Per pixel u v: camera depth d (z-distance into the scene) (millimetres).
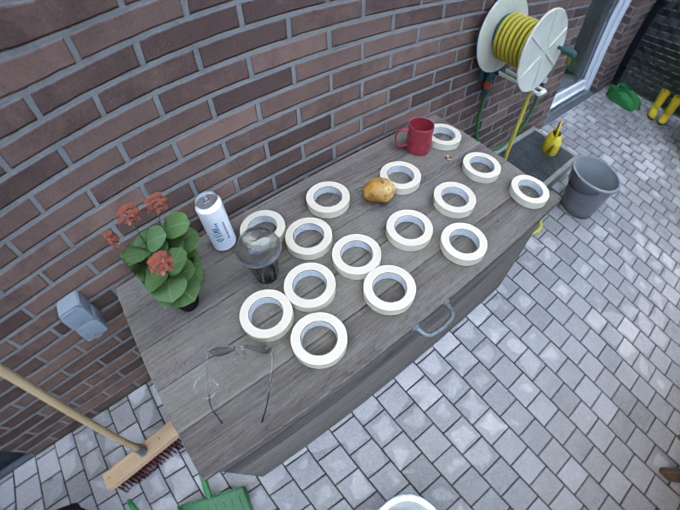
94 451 1106
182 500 1033
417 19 930
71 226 696
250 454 749
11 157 513
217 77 709
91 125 593
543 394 1212
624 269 1516
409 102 1177
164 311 816
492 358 1308
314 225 931
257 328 763
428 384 1264
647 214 1725
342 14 781
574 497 986
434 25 985
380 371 995
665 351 1261
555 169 1831
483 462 1090
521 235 923
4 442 929
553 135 1809
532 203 961
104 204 725
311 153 1057
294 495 1054
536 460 1076
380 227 947
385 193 943
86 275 805
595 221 1697
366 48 903
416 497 833
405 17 900
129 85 595
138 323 797
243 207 1029
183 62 636
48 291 747
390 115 1163
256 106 826
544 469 1055
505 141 1934
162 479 1067
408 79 1092
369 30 864
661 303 1396
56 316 807
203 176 865
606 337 1323
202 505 1021
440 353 1332
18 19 404
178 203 868
